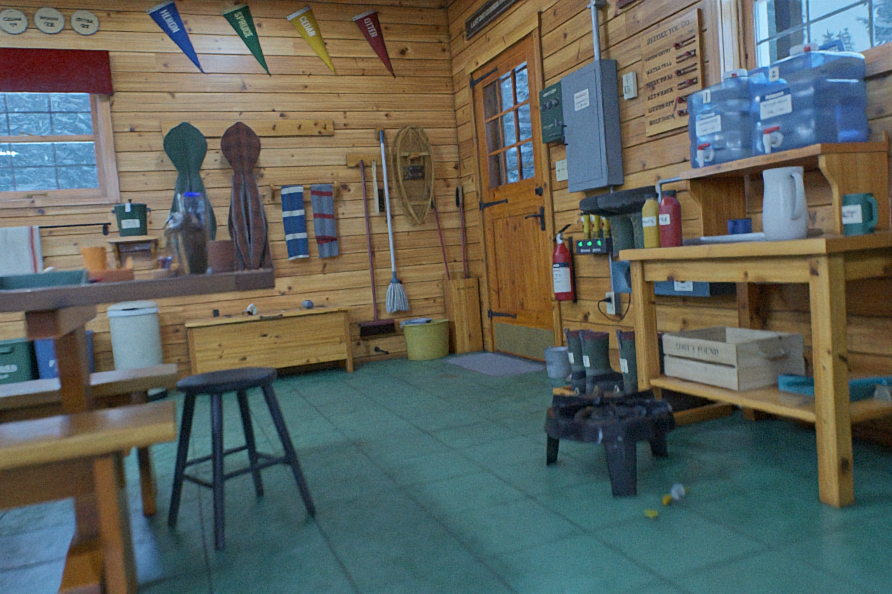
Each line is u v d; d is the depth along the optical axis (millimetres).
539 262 4418
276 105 4896
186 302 4721
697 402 2854
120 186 4549
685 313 3187
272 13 4866
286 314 4575
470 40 5010
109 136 4498
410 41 5245
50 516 2308
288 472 2581
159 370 2338
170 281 1542
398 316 5279
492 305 5119
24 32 4323
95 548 1772
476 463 2504
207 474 2641
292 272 4976
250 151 4726
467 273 5475
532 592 1534
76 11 4411
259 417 3580
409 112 5257
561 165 4033
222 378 2069
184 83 4672
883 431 2342
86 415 1650
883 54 2307
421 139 5229
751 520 1816
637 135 3376
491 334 5158
